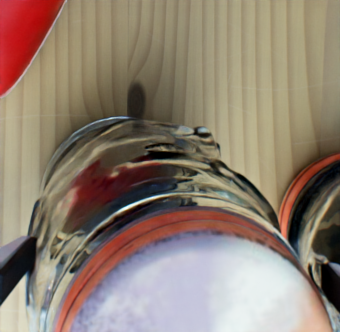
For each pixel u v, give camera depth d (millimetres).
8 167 245
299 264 141
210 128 258
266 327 136
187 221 138
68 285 141
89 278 136
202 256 132
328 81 266
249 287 135
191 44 254
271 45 260
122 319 130
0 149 243
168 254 131
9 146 244
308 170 260
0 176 244
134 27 249
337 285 143
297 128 265
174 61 253
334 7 263
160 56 252
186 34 253
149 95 252
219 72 257
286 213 257
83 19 245
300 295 137
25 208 247
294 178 267
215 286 133
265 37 259
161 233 134
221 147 260
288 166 266
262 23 259
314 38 263
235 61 258
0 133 243
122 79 250
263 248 136
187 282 132
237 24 257
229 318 135
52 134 247
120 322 130
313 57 264
